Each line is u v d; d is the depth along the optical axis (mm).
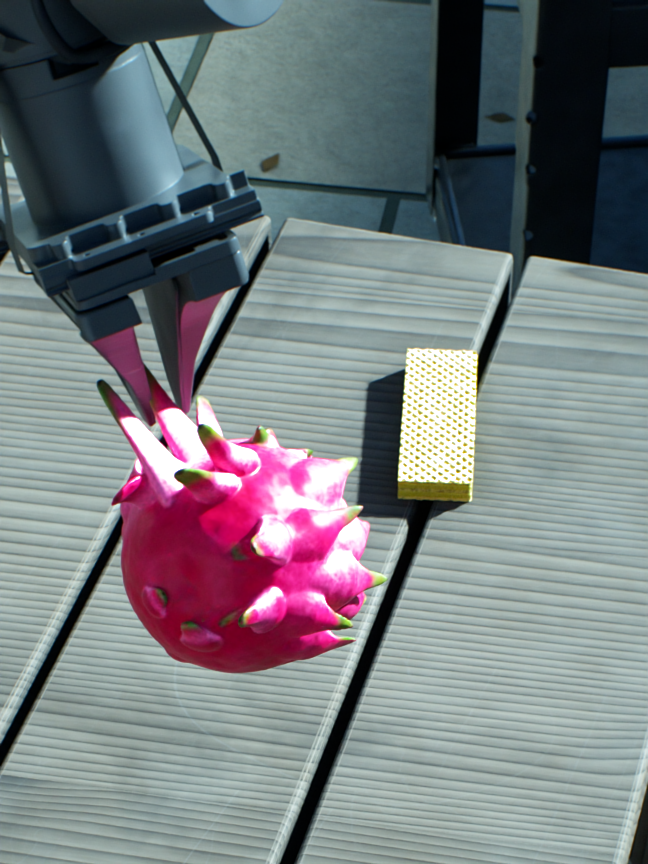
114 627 1035
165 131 750
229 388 1155
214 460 817
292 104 2690
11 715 1003
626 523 1081
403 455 1098
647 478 1103
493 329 1217
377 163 2601
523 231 1688
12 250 749
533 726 990
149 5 675
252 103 2692
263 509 824
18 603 1047
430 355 1152
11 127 737
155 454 826
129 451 1121
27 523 1085
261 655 846
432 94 2184
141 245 728
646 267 2133
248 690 1007
